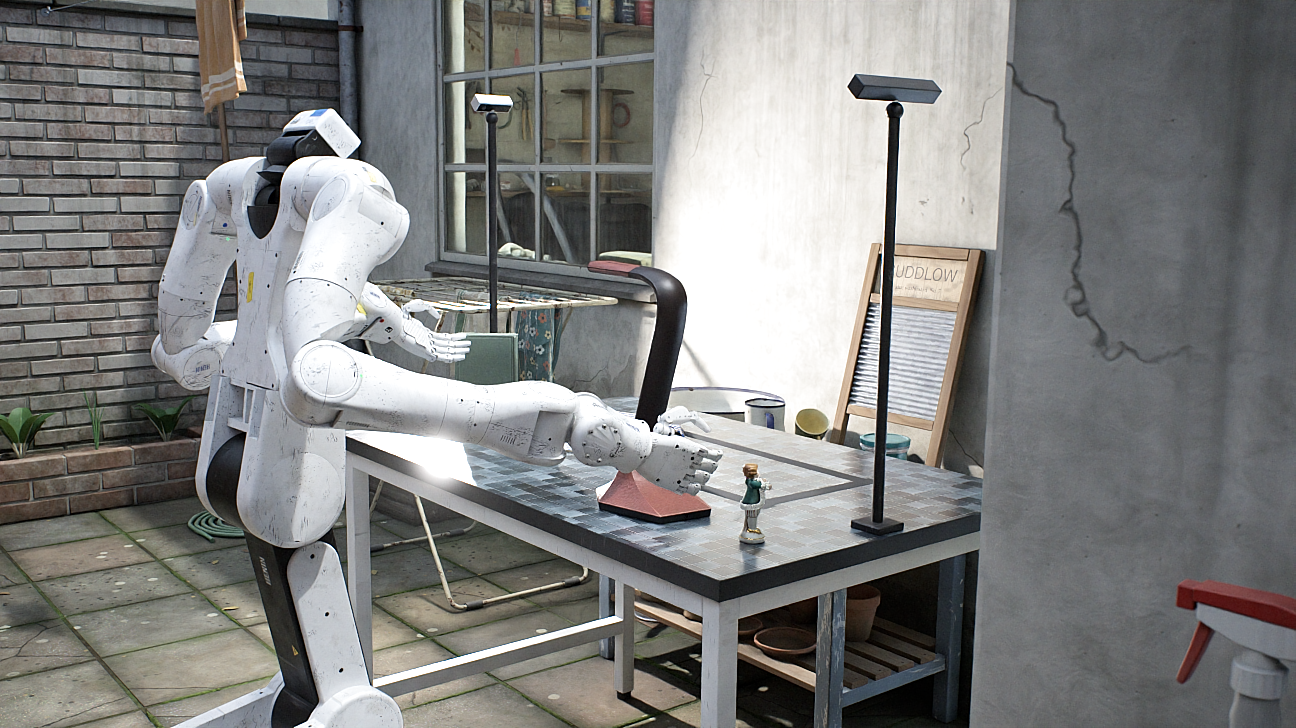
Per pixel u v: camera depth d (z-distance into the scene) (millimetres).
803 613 3174
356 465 2577
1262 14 876
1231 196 904
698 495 2132
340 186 1644
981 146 2914
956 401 3036
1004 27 2837
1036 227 1035
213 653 3433
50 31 4799
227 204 1932
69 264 4949
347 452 2606
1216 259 917
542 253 4497
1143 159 956
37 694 3153
